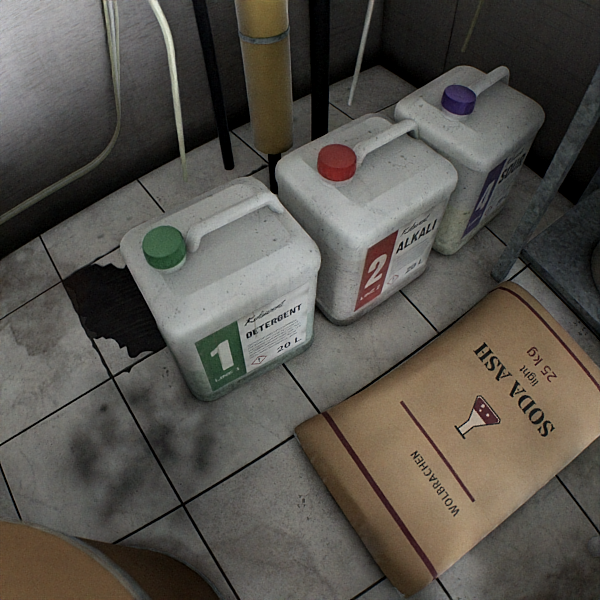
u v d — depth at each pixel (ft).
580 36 2.458
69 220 4.344
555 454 2.268
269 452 3.026
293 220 2.505
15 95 3.167
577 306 2.607
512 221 3.395
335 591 2.545
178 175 4.320
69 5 2.814
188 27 3.378
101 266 4.026
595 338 2.815
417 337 3.148
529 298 2.738
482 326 2.706
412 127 2.456
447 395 2.564
